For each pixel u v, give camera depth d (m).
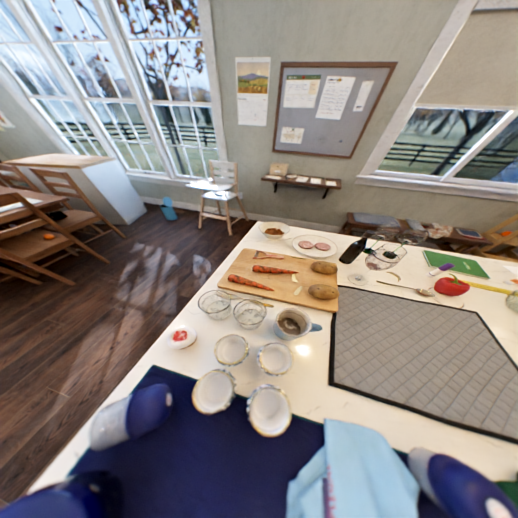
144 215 2.636
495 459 0.291
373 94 1.282
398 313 0.508
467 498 0.207
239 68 1.356
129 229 2.295
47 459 0.755
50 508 0.176
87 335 1.181
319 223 2.430
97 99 1.872
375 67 1.175
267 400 0.333
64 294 1.436
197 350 0.405
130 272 1.671
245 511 0.240
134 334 1.202
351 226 1.964
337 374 0.372
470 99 1.186
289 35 1.166
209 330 0.445
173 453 0.279
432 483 0.237
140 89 1.681
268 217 2.571
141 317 1.305
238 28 1.197
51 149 2.587
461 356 0.418
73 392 0.938
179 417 0.313
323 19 1.082
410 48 1.087
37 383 0.962
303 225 2.523
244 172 2.082
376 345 0.430
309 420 0.318
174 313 1.345
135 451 0.278
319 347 0.424
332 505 0.239
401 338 0.447
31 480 0.710
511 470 0.282
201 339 0.426
